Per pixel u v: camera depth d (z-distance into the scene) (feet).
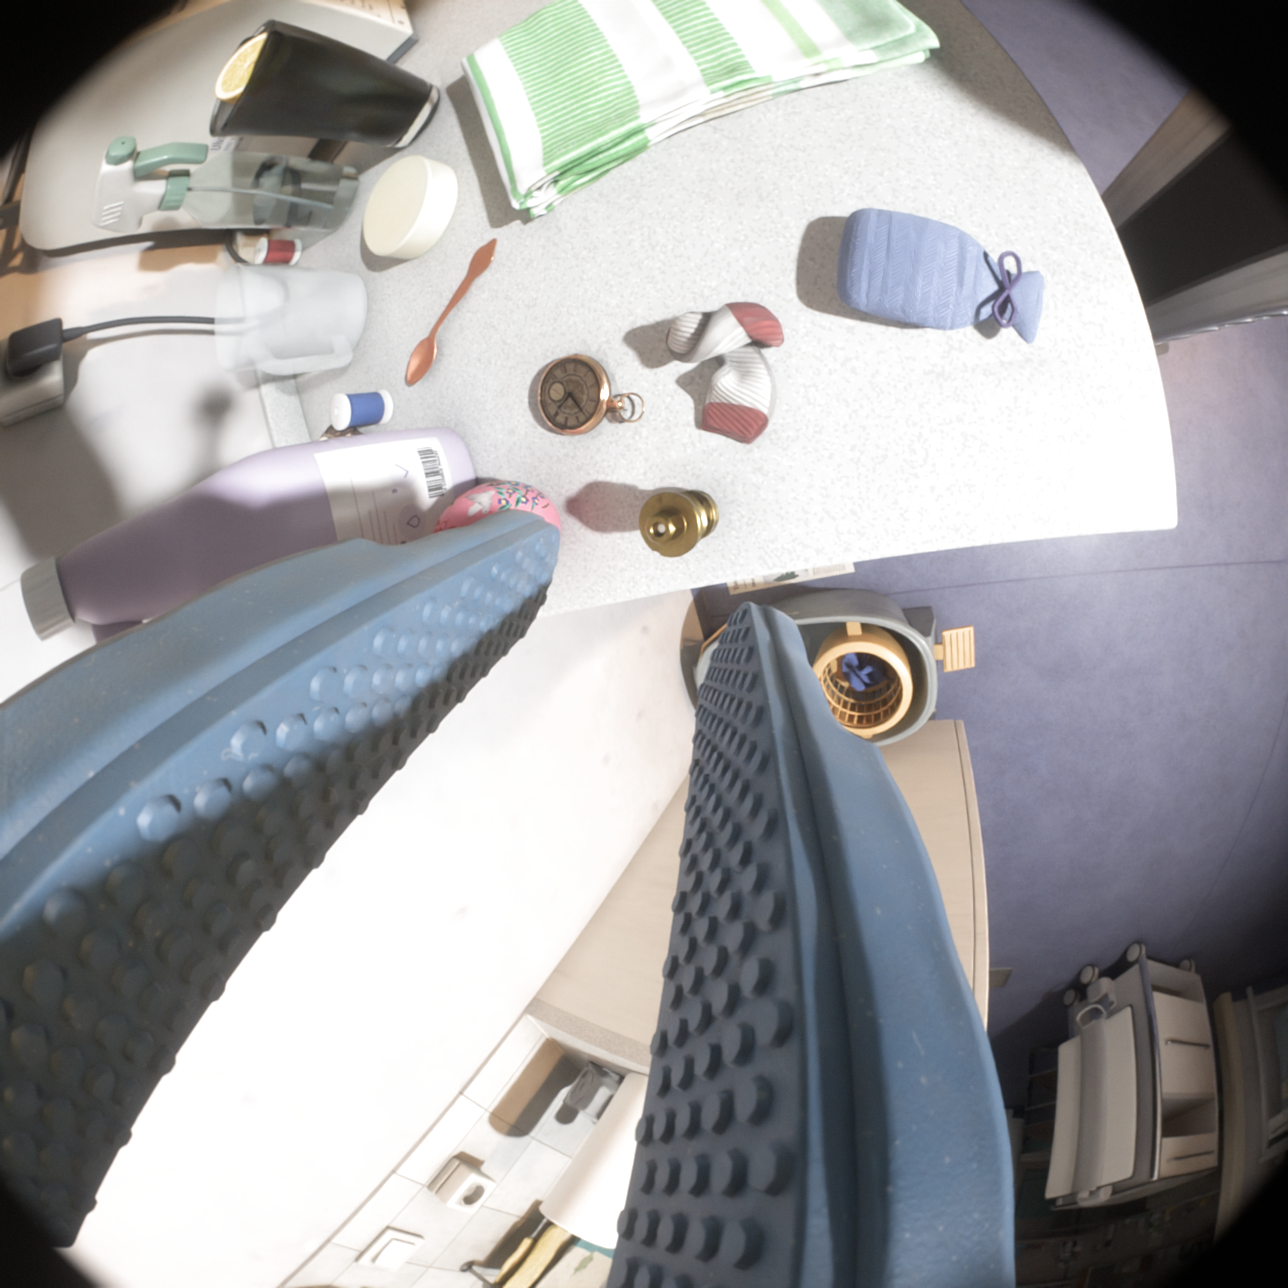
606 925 2.172
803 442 0.614
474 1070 1.489
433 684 0.180
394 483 0.748
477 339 0.769
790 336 0.544
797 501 0.661
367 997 1.210
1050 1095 4.186
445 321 0.777
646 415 0.706
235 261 0.818
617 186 0.509
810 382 0.566
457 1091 1.392
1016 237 0.306
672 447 0.713
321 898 1.164
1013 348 0.397
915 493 0.568
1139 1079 1.502
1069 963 3.234
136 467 0.732
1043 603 2.392
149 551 0.420
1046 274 0.313
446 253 0.692
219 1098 0.660
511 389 0.793
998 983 3.866
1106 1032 2.184
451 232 0.661
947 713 3.086
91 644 0.663
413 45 0.357
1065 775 2.714
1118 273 0.242
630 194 0.511
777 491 0.669
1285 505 0.886
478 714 1.795
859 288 0.424
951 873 1.719
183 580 0.479
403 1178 1.021
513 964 1.781
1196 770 1.968
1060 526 0.471
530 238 0.616
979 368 0.438
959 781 2.206
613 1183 1.043
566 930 2.088
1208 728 1.828
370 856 1.337
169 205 0.324
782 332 0.520
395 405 0.947
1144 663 2.072
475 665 0.223
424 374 0.839
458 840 1.649
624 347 0.662
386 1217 0.872
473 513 0.695
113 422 0.639
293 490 0.585
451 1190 1.069
